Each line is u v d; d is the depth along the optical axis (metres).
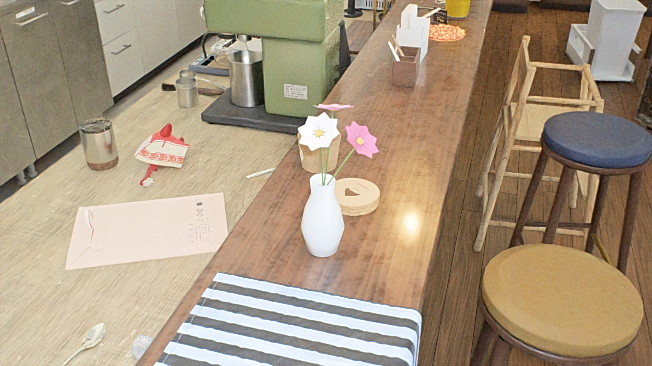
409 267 0.890
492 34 5.013
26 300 1.065
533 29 5.123
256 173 1.412
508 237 2.691
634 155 1.814
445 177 1.102
